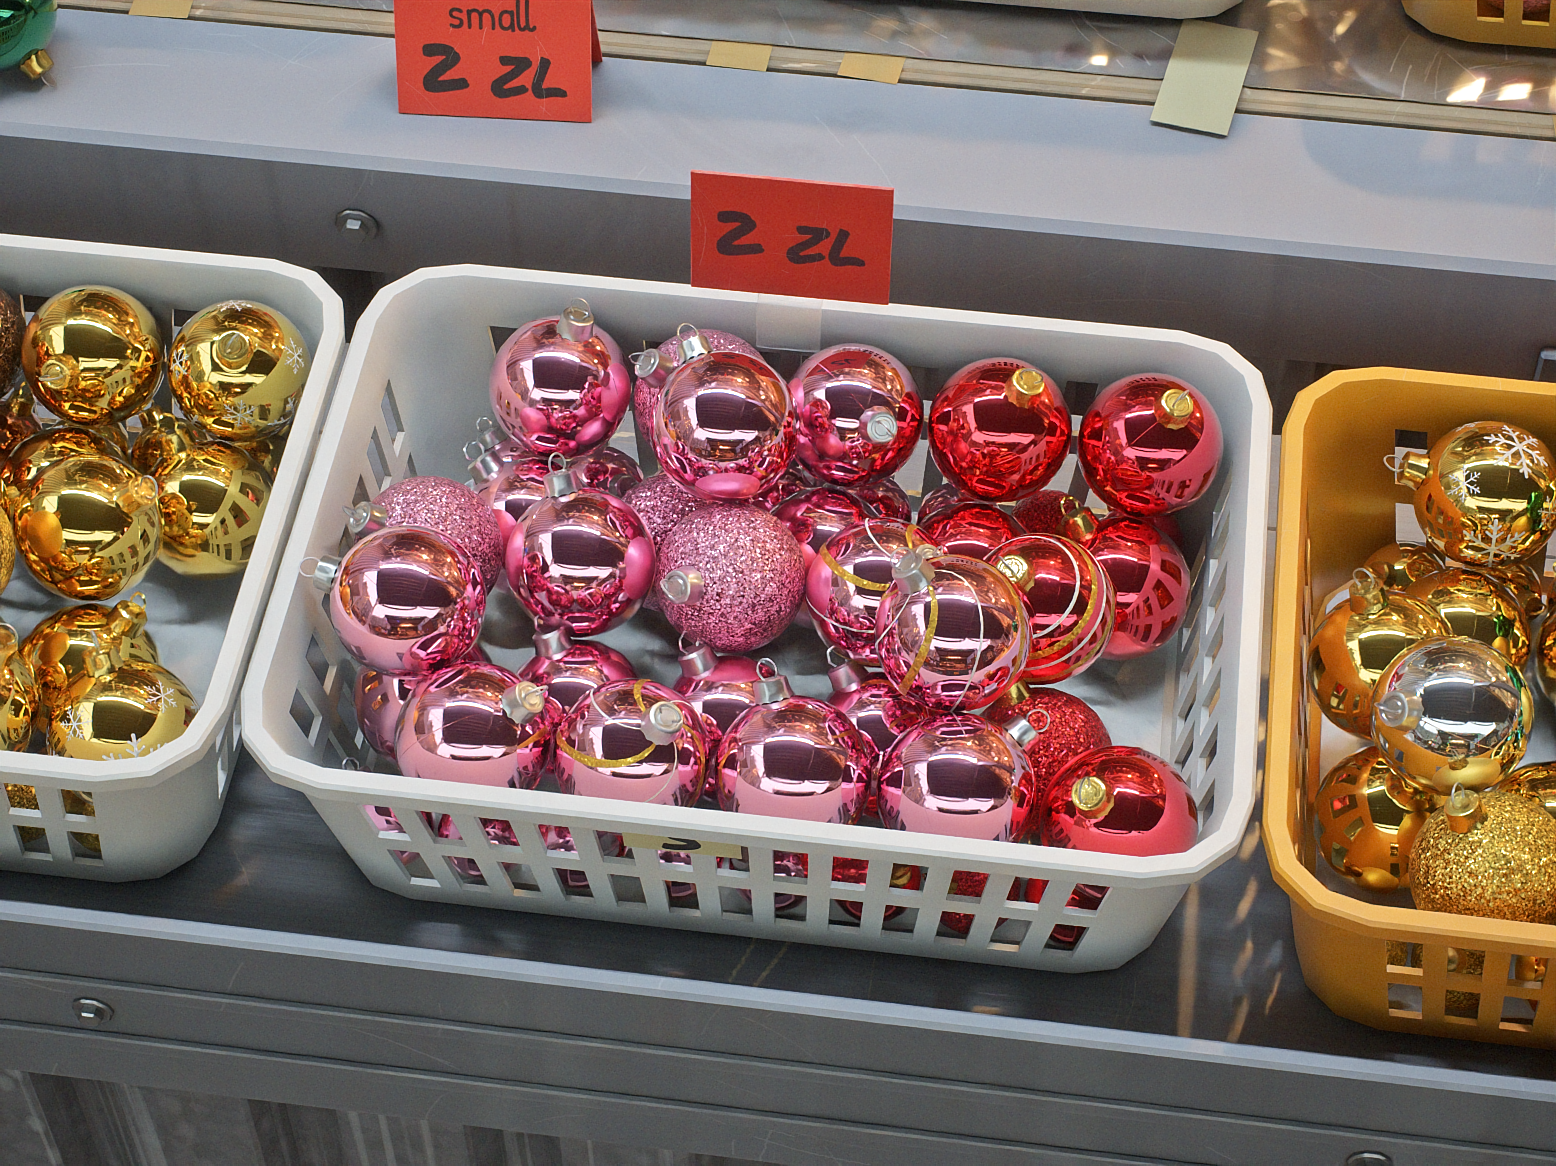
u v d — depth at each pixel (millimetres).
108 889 804
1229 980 785
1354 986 755
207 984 769
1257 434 806
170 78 942
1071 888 738
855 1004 740
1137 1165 770
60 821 772
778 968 787
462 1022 765
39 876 807
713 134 924
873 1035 743
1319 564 846
